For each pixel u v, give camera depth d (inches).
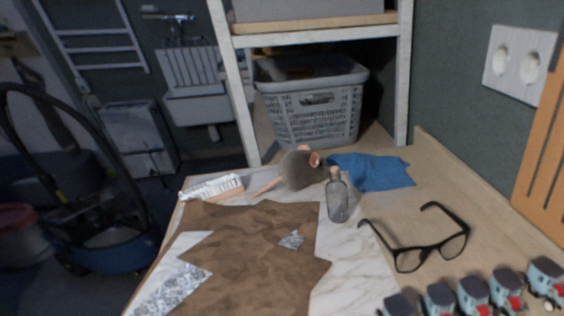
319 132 37.01
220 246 22.10
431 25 27.78
